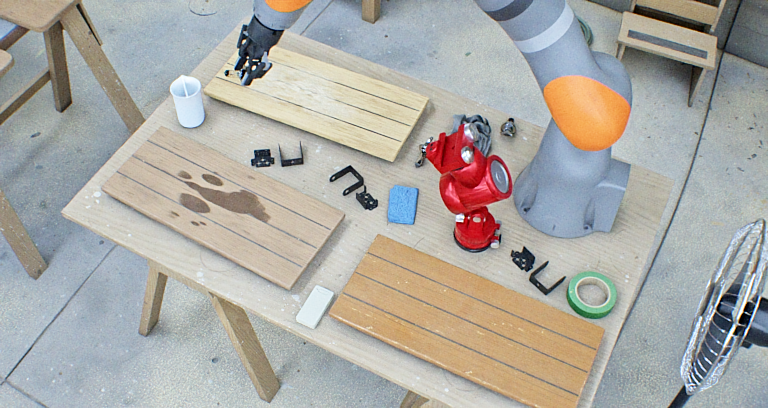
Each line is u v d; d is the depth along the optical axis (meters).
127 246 1.914
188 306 2.664
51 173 2.992
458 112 2.212
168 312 2.648
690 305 2.718
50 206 2.897
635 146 3.160
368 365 1.744
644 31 3.211
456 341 1.743
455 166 1.708
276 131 2.150
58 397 2.445
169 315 2.641
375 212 1.996
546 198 1.921
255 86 2.197
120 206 1.984
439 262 1.866
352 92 2.193
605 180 1.885
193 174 2.004
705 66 3.110
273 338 2.603
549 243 1.954
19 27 2.439
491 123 2.190
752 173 3.096
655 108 3.295
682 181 3.058
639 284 2.766
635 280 1.895
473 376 1.693
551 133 1.869
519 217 1.999
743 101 3.346
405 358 1.757
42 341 2.562
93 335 2.584
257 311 1.817
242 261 1.852
